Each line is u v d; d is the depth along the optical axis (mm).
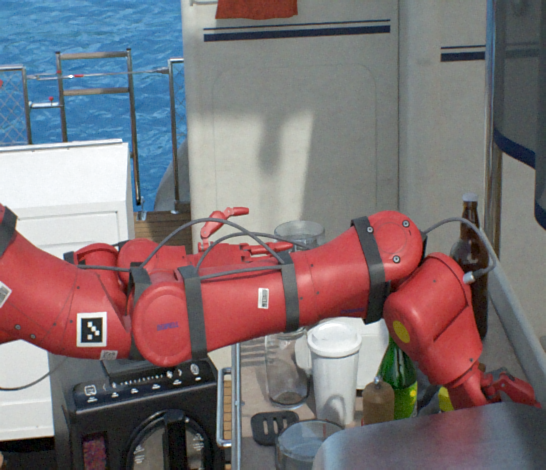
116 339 1466
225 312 1489
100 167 3577
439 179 3738
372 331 2326
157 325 1469
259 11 3860
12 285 1425
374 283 1507
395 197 4160
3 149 3724
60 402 2953
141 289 1473
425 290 1506
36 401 3452
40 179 3501
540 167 2037
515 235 3797
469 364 1519
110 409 2802
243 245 2046
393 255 1515
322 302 1518
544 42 1982
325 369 1998
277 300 1503
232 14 3870
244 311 1495
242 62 4014
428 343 1498
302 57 4016
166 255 1974
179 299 1471
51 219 3312
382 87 4053
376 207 4167
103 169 3560
